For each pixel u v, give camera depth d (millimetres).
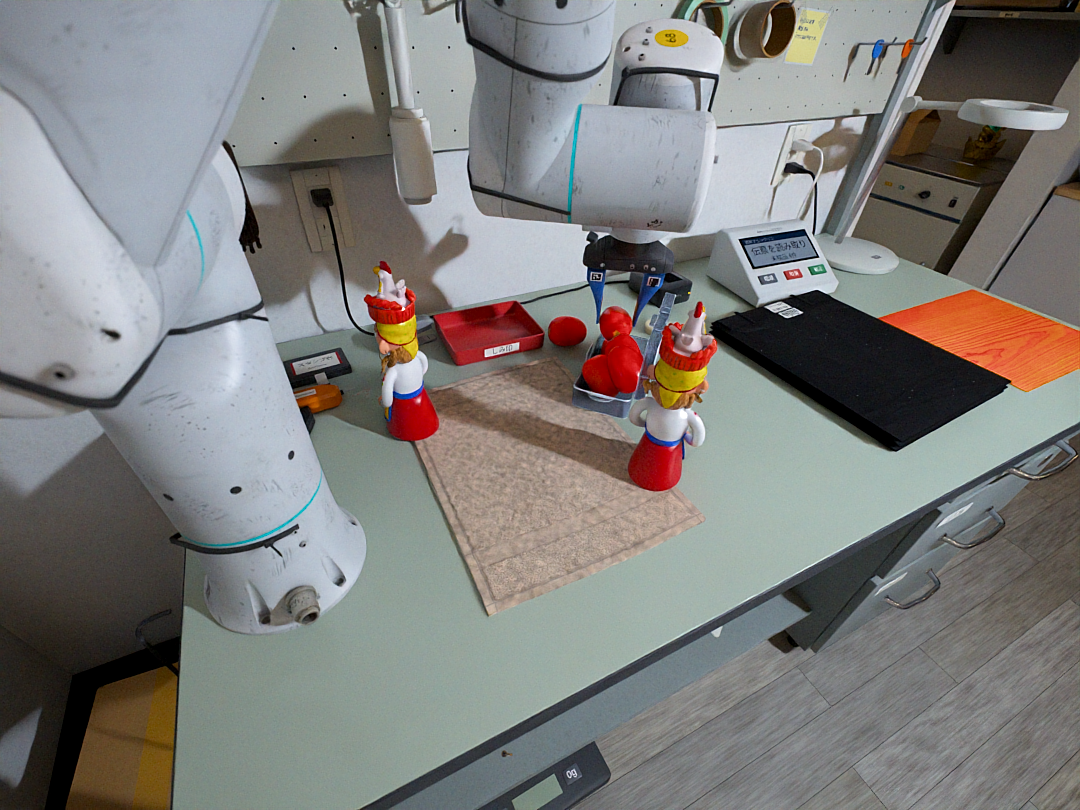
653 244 642
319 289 843
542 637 470
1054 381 816
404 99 663
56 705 1034
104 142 180
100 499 893
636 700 1013
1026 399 777
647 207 428
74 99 167
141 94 176
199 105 192
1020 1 1998
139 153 189
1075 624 1361
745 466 650
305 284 828
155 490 362
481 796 886
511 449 660
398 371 606
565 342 842
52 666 1056
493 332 891
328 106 671
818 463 657
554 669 447
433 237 877
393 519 572
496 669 446
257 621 462
